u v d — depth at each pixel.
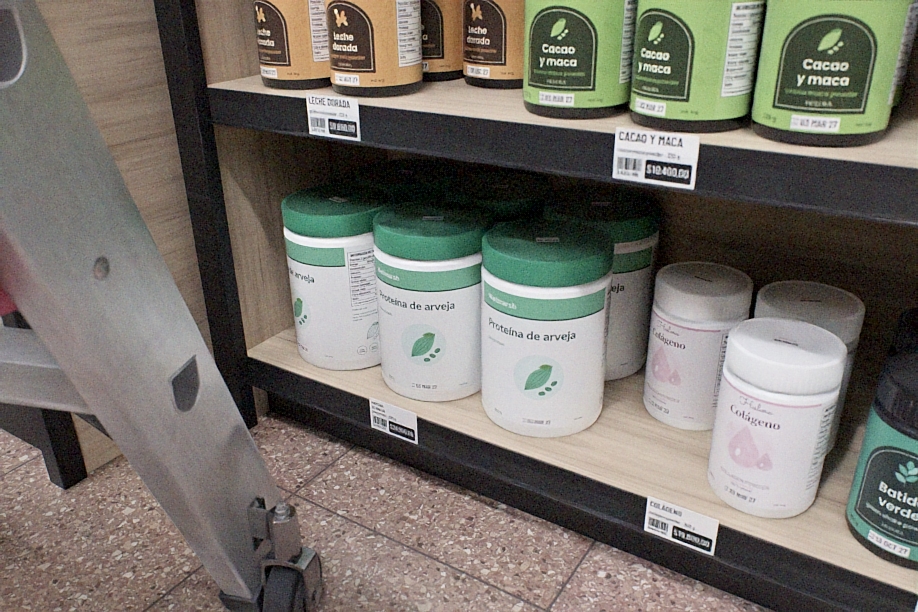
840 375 0.617
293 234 0.856
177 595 0.730
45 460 0.872
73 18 0.769
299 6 0.743
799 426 0.619
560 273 0.698
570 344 0.731
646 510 0.693
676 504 0.683
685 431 0.783
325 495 0.859
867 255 0.806
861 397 0.834
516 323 0.729
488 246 0.735
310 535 0.801
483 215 0.820
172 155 0.902
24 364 0.545
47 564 0.770
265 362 0.929
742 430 0.642
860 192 0.503
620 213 0.818
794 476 0.641
